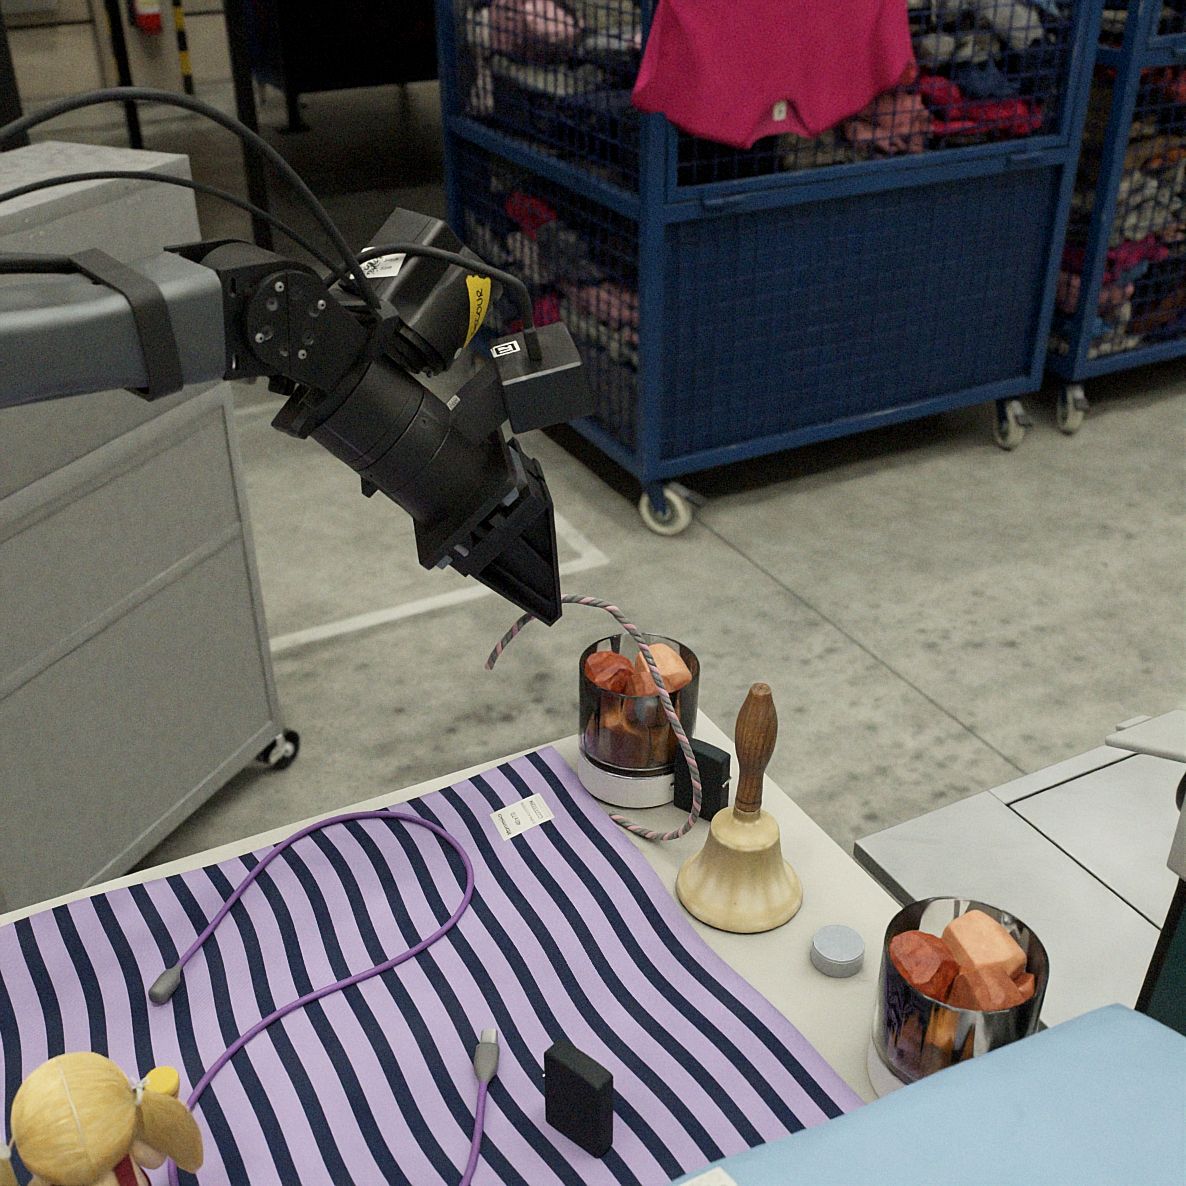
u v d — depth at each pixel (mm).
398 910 873
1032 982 719
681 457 3143
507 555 812
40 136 7207
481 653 2796
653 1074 759
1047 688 2667
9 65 3332
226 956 839
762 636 2842
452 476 753
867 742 2521
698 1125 729
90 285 621
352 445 734
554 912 869
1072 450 3633
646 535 3236
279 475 3544
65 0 7922
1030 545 3175
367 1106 741
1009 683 2683
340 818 945
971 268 3312
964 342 3388
